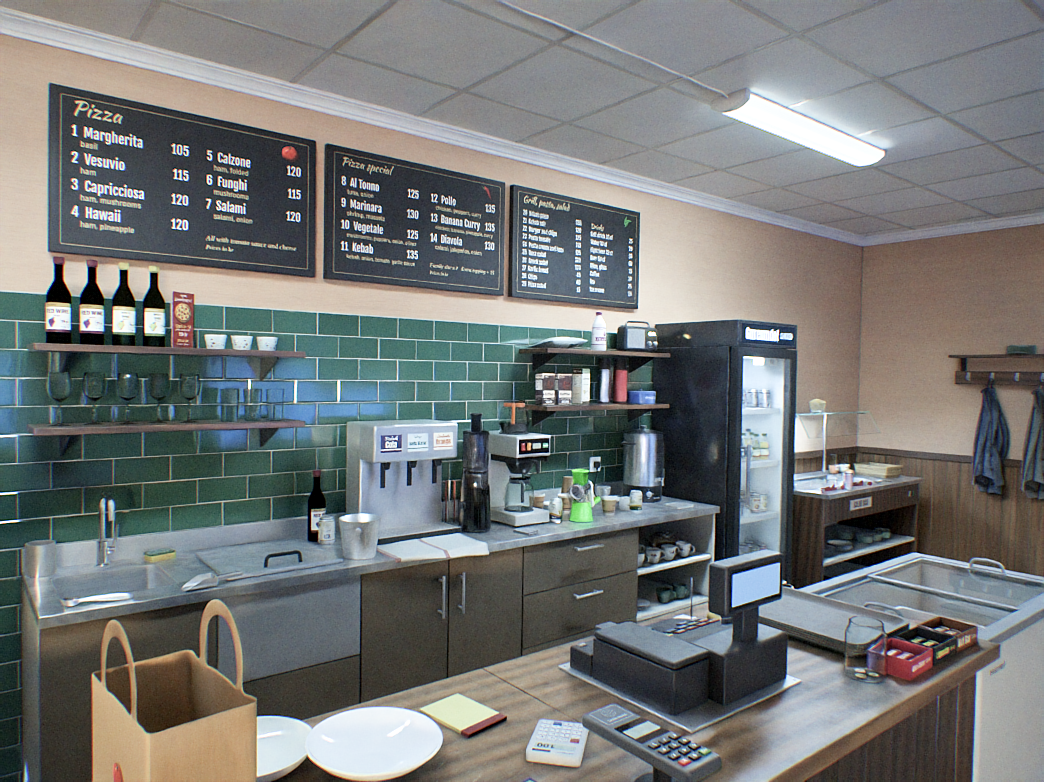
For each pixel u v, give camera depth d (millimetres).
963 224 5544
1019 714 2266
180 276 2862
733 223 5080
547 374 3841
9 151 2506
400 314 3474
